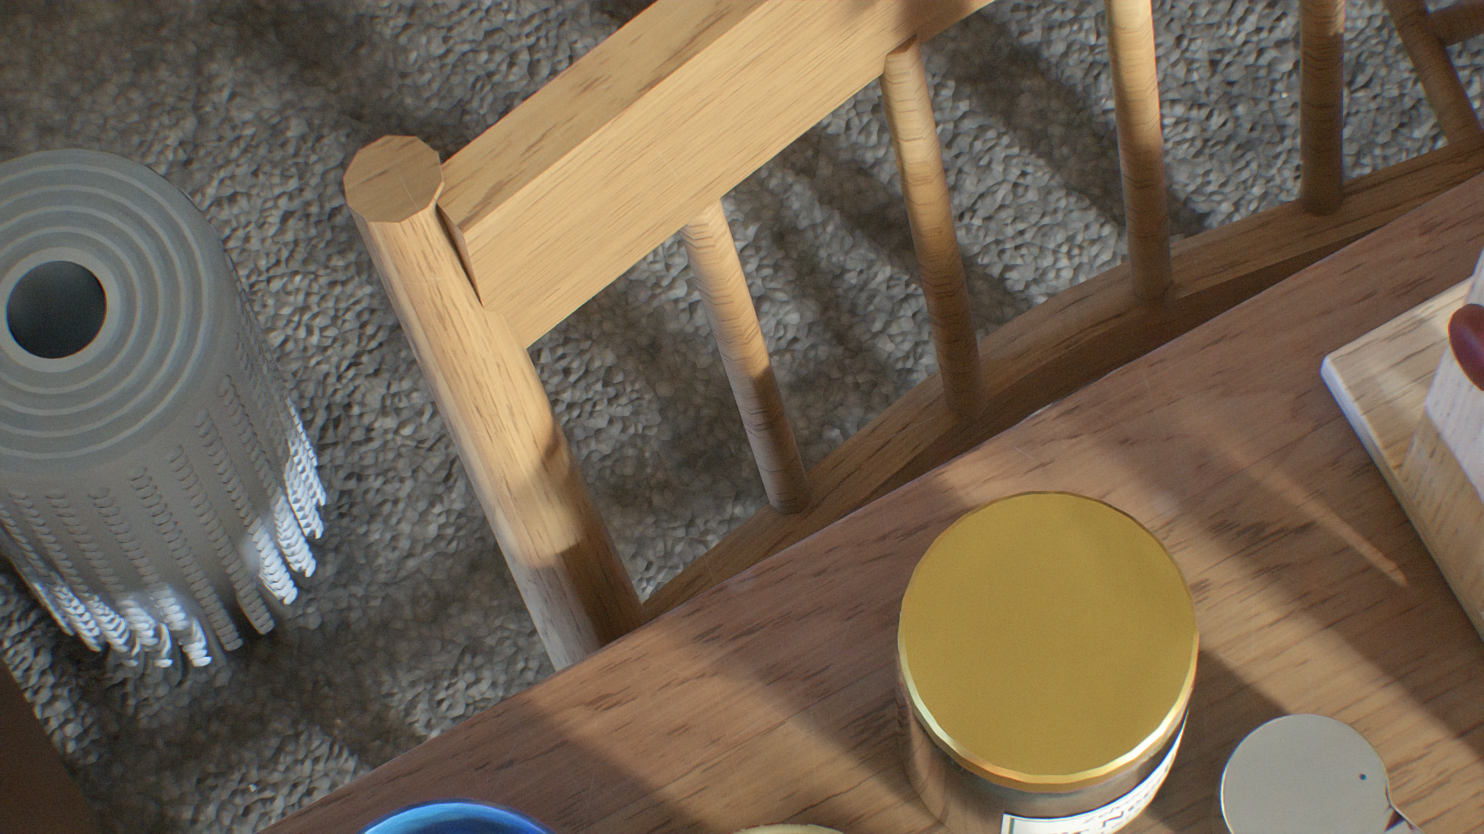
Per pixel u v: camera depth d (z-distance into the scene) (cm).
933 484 114.2
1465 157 129.2
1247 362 115.1
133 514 169.8
